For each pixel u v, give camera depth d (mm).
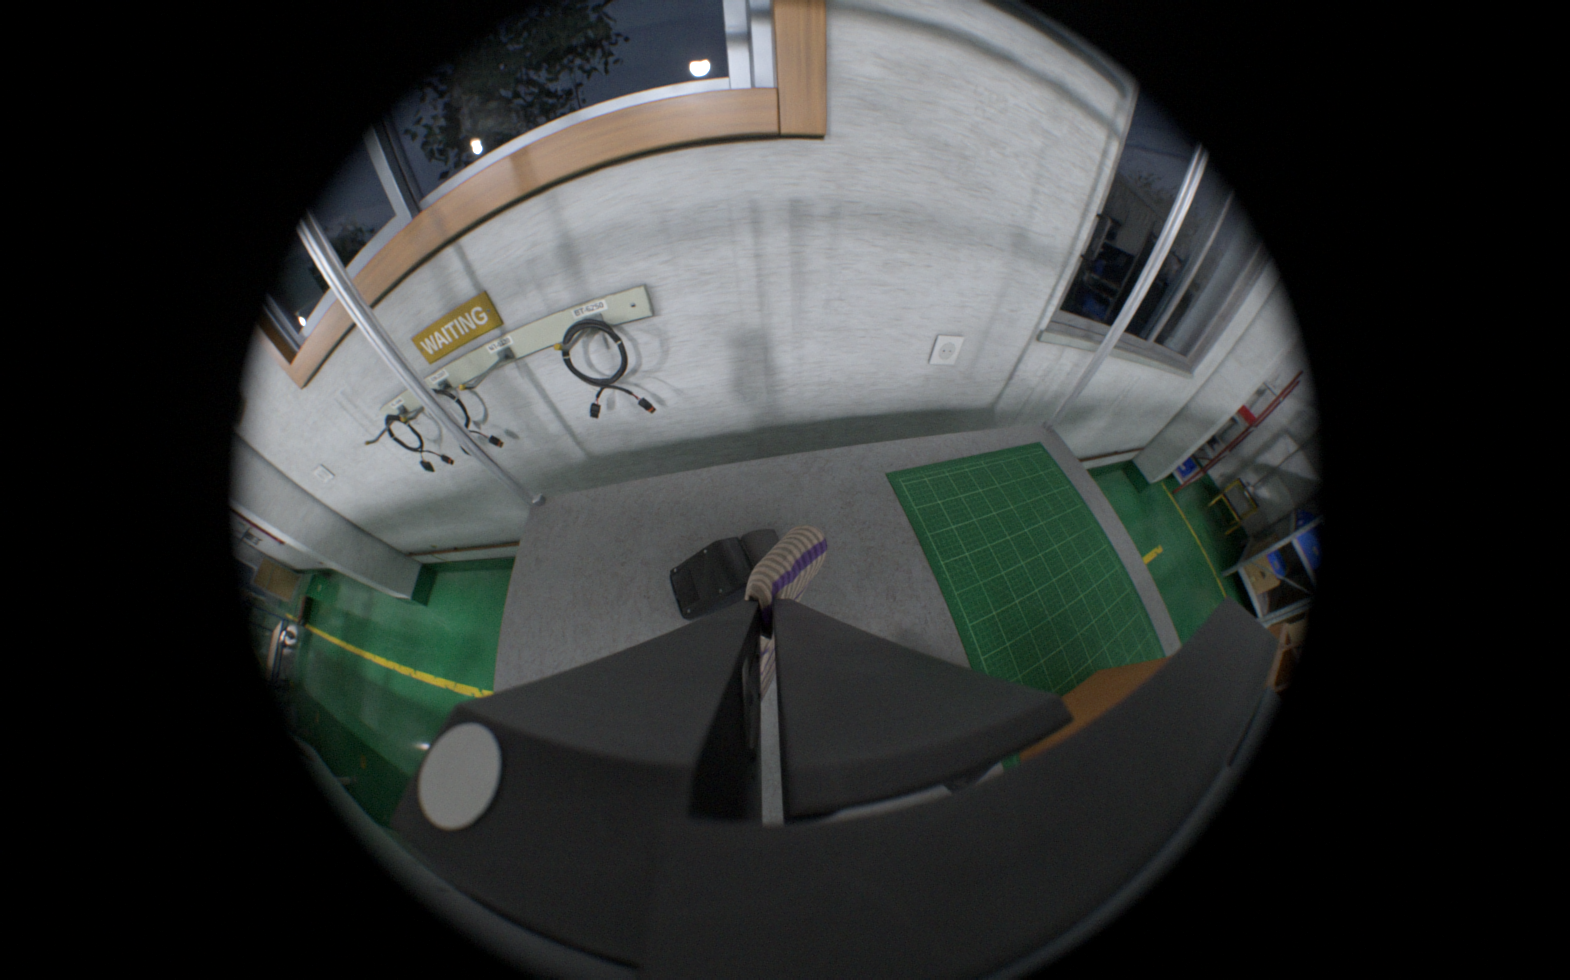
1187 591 855
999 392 751
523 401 545
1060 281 430
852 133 245
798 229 382
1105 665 245
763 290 471
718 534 428
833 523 431
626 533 434
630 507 463
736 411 713
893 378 684
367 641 840
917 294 495
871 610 353
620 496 477
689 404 670
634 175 264
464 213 192
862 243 407
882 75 160
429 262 225
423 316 291
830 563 395
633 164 249
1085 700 191
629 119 183
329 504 505
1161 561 1031
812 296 492
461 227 206
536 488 808
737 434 780
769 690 302
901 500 445
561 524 447
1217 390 598
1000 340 591
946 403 775
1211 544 968
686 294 453
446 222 185
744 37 128
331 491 465
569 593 373
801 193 330
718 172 287
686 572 356
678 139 224
